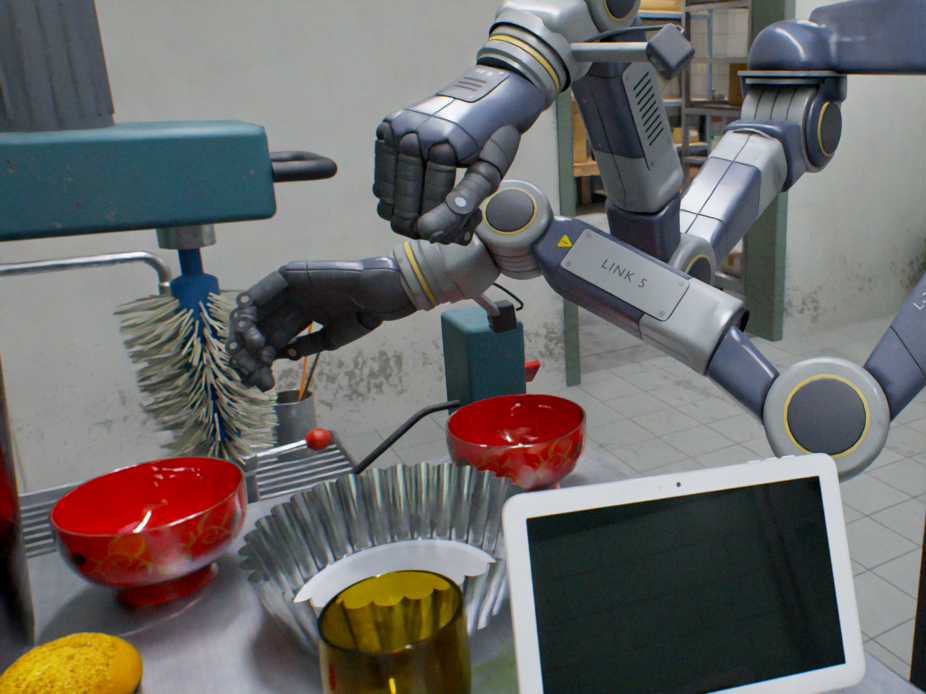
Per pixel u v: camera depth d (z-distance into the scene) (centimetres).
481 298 76.2
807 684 48.3
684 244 80.1
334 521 67.5
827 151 99.4
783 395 62.1
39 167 79.6
